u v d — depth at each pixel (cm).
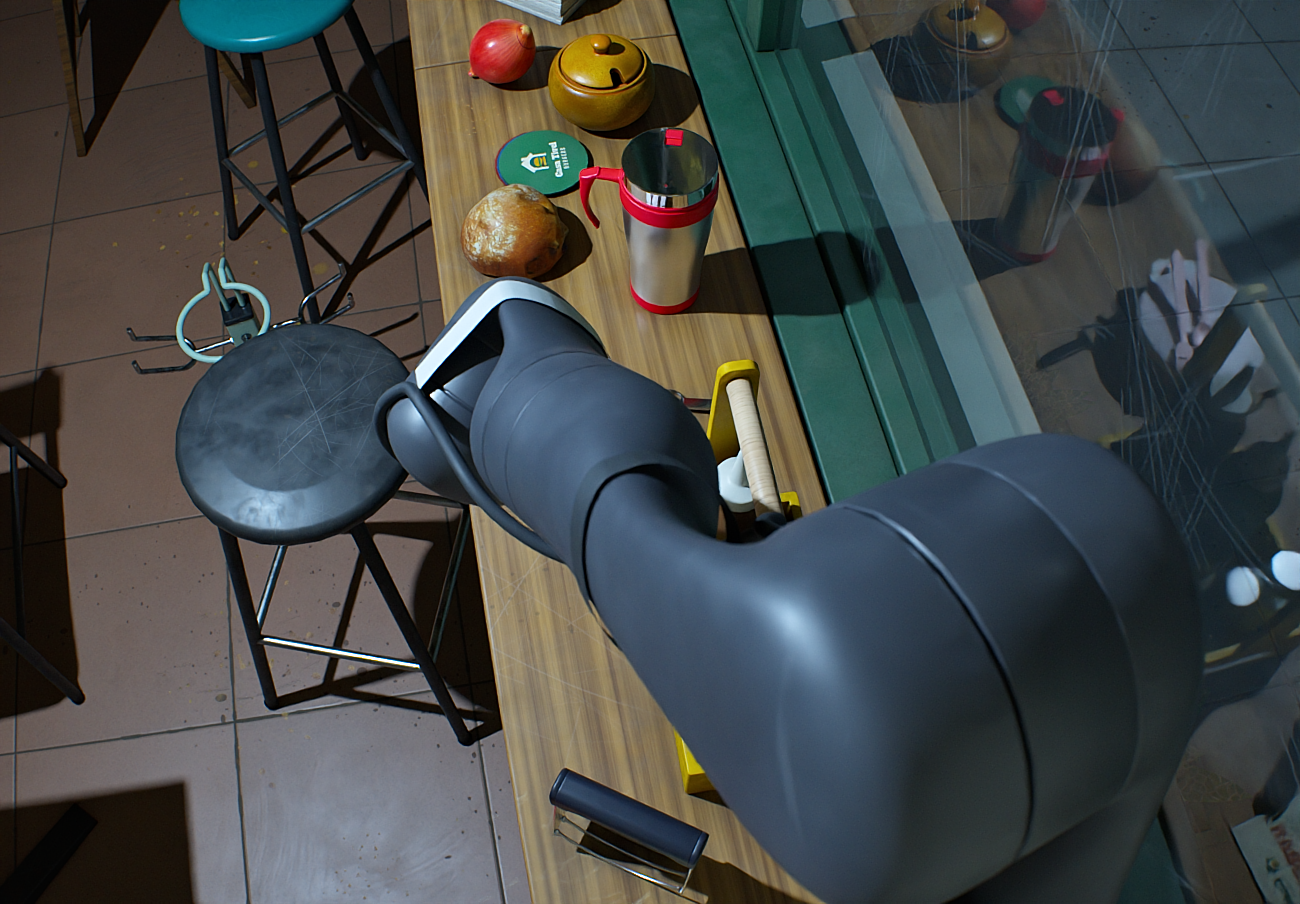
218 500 134.6
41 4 282.4
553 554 45.0
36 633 195.3
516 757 92.1
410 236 241.4
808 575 23.7
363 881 176.4
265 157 252.8
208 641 195.8
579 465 36.3
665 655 28.2
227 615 198.4
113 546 204.4
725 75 131.6
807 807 23.1
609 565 31.8
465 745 188.1
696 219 101.7
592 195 121.8
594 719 93.8
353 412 140.2
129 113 260.4
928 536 24.1
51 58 271.1
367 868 177.5
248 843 178.7
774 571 24.3
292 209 205.1
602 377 41.2
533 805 90.2
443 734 189.0
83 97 263.5
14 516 183.9
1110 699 23.2
